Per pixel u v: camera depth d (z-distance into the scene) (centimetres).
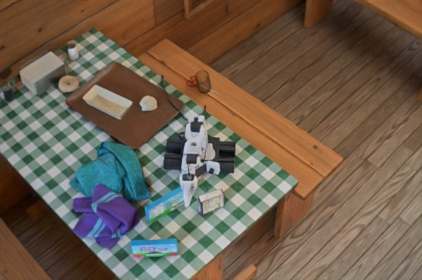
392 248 289.3
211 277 243.6
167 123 242.3
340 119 341.8
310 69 367.1
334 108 347.1
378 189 311.5
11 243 242.0
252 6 368.6
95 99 250.3
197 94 292.4
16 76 260.8
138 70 261.3
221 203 215.4
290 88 357.3
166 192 221.7
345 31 389.2
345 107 347.5
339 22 394.9
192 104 248.5
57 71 253.7
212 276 243.8
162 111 245.8
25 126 242.5
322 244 292.0
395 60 372.0
